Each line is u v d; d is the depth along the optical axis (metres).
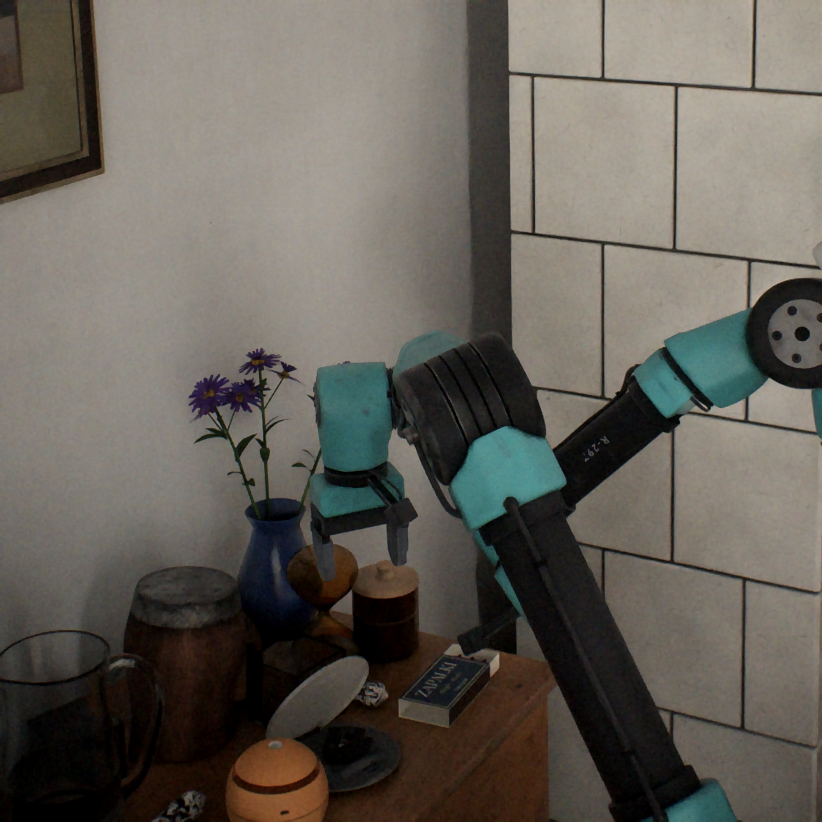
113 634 2.131
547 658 1.534
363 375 1.922
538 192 2.607
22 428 1.954
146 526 2.164
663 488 2.615
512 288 2.664
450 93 2.718
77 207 1.995
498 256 2.914
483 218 2.854
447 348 1.637
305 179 2.391
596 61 2.516
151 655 1.905
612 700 1.502
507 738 2.024
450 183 2.746
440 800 1.873
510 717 2.011
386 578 2.137
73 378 2.019
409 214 2.645
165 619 1.901
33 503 1.982
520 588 1.538
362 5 2.473
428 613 2.823
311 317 2.438
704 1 2.419
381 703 2.033
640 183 2.524
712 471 2.570
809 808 2.616
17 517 1.962
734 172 2.453
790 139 2.404
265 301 2.337
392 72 2.561
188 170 2.165
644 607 2.675
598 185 2.557
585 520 2.692
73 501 2.041
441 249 2.742
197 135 2.174
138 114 2.072
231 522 2.321
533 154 2.606
